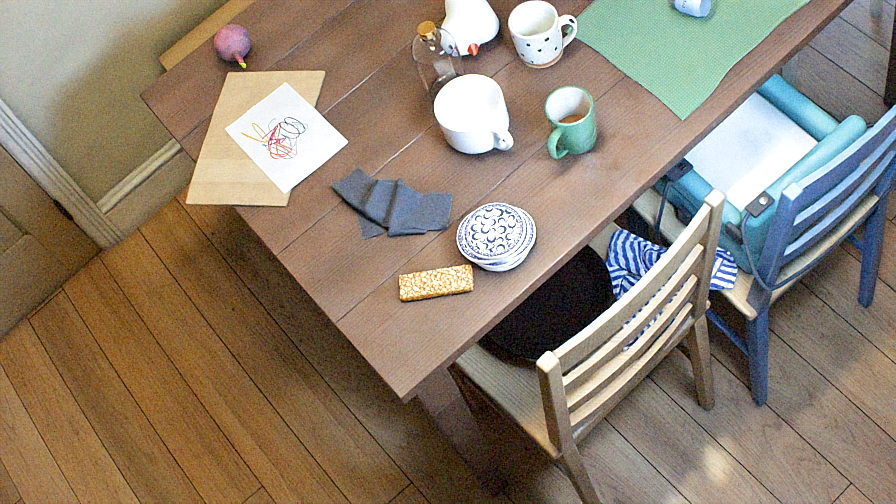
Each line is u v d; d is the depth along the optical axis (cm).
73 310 280.4
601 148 177.0
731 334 213.0
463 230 169.2
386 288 173.3
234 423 252.5
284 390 253.8
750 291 184.8
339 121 192.6
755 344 200.7
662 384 233.2
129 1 242.3
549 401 156.9
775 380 227.3
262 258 274.0
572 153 176.8
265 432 249.5
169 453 252.4
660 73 181.5
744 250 184.2
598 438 230.6
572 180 175.3
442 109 181.8
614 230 203.3
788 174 177.3
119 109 261.0
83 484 253.4
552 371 145.2
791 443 219.5
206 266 276.9
